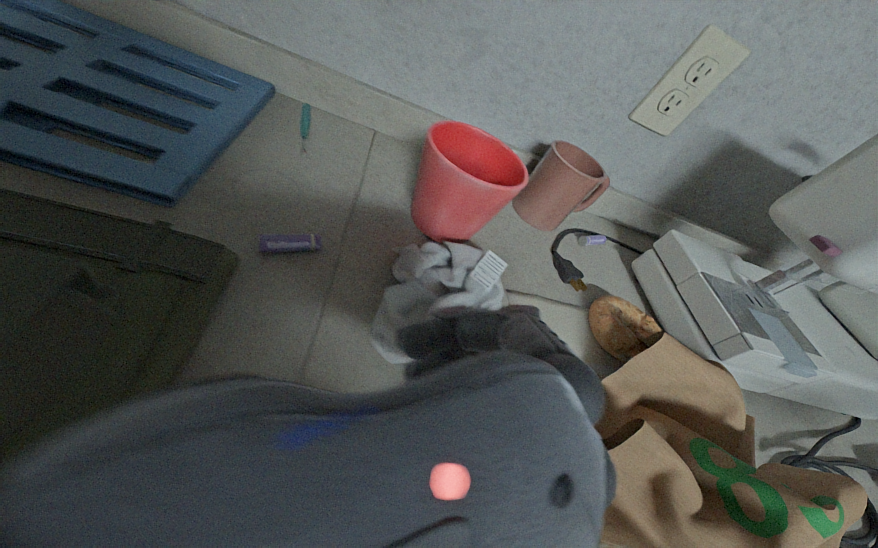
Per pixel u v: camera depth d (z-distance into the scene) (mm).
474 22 367
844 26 357
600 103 427
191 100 342
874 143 283
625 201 522
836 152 466
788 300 412
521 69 401
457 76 409
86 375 162
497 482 54
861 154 288
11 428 138
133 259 201
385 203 360
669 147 469
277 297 245
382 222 340
